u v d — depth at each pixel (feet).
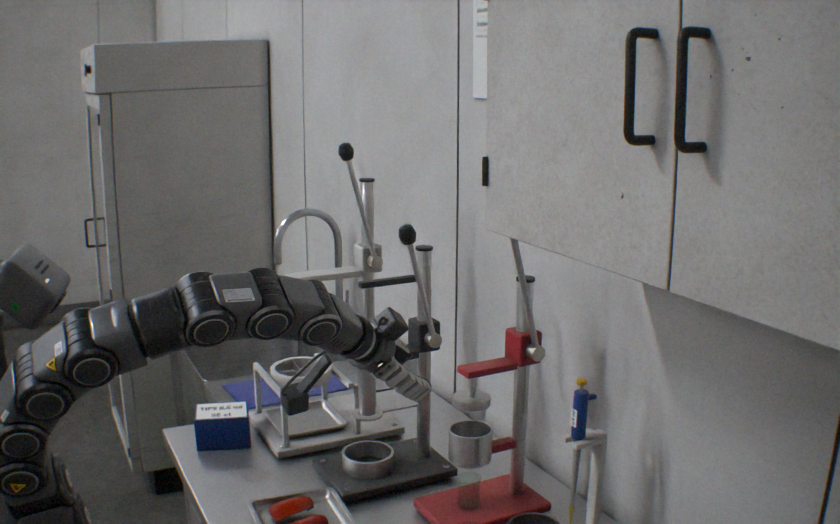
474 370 4.618
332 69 8.206
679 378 4.241
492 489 5.055
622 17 3.026
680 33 2.595
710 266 2.770
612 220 3.228
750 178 2.563
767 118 2.467
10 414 2.190
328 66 8.297
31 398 2.162
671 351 4.281
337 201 8.434
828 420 3.367
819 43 2.243
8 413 2.188
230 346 8.565
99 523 9.775
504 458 5.639
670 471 4.354
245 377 7.126
